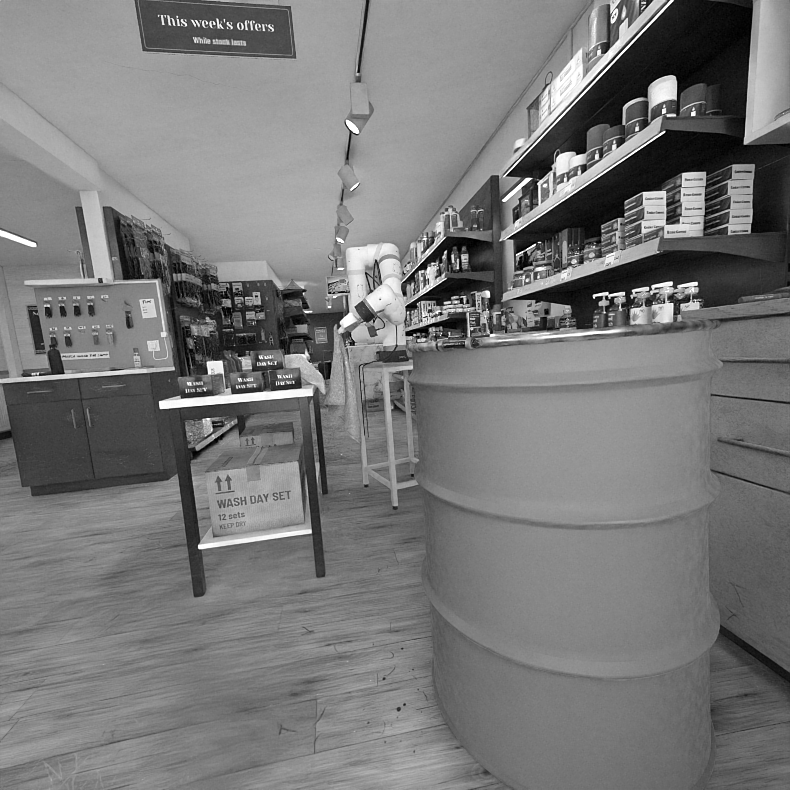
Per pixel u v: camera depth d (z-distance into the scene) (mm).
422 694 1005
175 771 873
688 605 721
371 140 3070
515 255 2896
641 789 727
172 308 4252
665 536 684
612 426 649
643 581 683
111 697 1079
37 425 2804
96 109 2519
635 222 1222
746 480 964
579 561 682
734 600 1016
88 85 2311
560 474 671
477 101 2691
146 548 1927
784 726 881
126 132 2772
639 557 677
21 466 2816
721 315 955
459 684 864
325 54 2178
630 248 1195
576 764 731
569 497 672
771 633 938
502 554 734
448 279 3267
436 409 811
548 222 1884
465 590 807
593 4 1971
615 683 701
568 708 721
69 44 2027
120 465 2910
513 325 2904
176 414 1411
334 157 3289
